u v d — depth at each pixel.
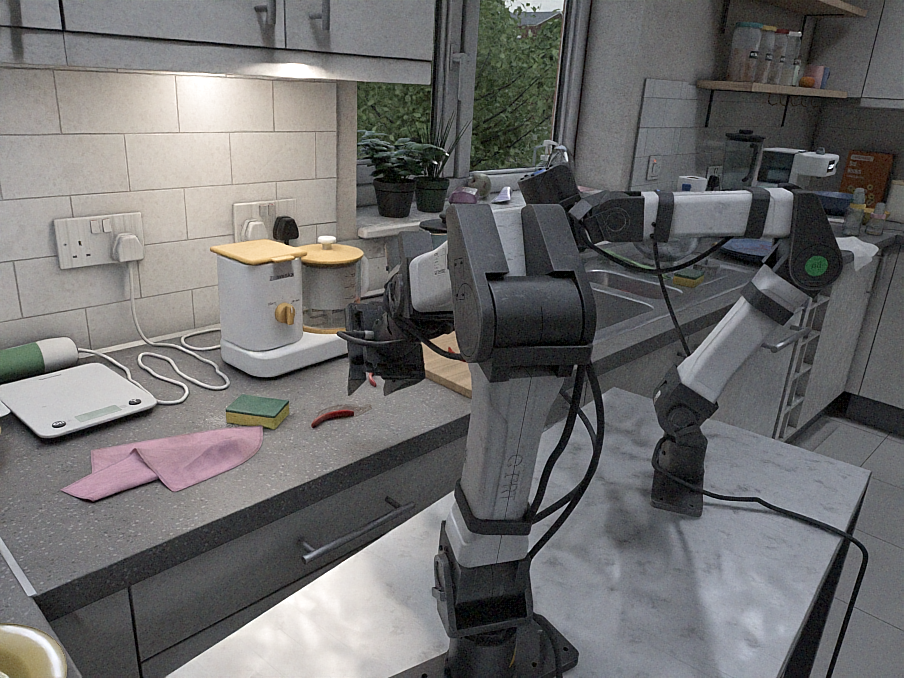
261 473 0.944
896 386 3.137
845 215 3.363
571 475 1.033
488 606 0.655
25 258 1.164
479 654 0.624
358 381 0.886
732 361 0.950
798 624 0.767
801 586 0.828
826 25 3.253
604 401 1.283
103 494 0.866
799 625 0.766
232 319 1.218
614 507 0.961
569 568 0.834
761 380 2.303
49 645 0.628
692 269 2.048
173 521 0.834
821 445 3.088
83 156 1.183
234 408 1.066
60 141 1.152
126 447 0.984
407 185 1.760
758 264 2.293
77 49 0.863
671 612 0.774
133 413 1.055
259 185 1.435
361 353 0.892
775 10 2.939
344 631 0.719
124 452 0.971
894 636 2.004
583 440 1.137
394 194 1.760
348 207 1.627
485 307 0.482
